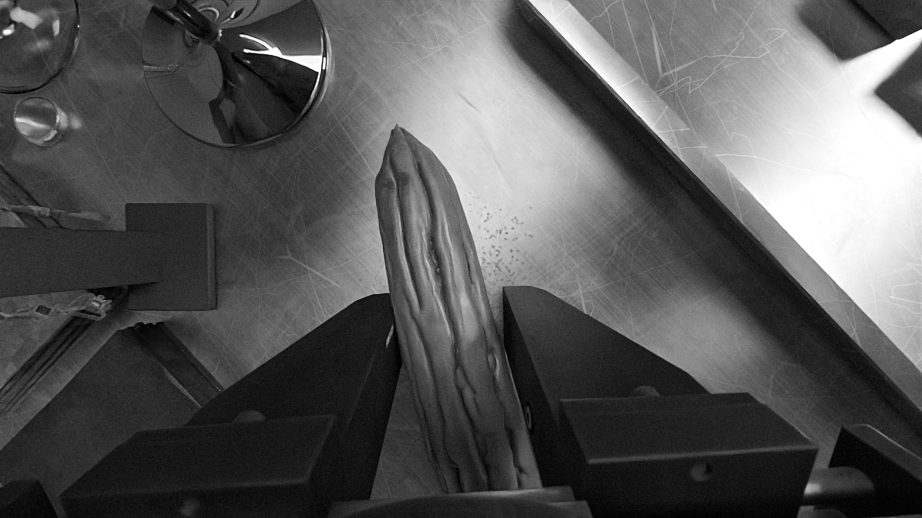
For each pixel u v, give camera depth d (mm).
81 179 147
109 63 145
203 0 134
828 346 140
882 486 54
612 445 51
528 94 140
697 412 56
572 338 92
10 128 147
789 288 130
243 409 72
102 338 149
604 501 51
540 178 141
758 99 134
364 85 142
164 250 142
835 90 133
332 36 142
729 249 140
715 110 135
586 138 140
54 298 132
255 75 133
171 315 148
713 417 55
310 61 136
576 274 142
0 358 133
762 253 127
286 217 145
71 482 134
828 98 133
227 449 53
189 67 134
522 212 142
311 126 143
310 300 146
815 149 134
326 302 145
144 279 135
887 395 133
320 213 144
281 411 70
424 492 147
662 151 128
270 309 146
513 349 112
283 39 134
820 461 142
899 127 133
